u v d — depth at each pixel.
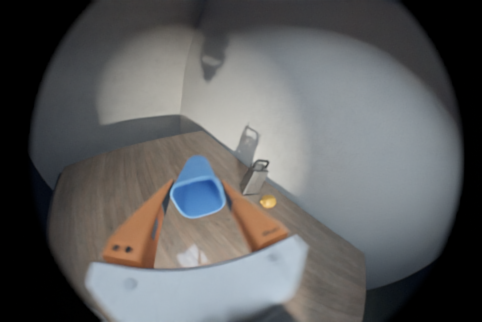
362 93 0.307
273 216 0.520
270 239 0.057
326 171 0.540
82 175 0.193
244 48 0.598
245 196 0.583
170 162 0.588
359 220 0.429
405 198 0.206
